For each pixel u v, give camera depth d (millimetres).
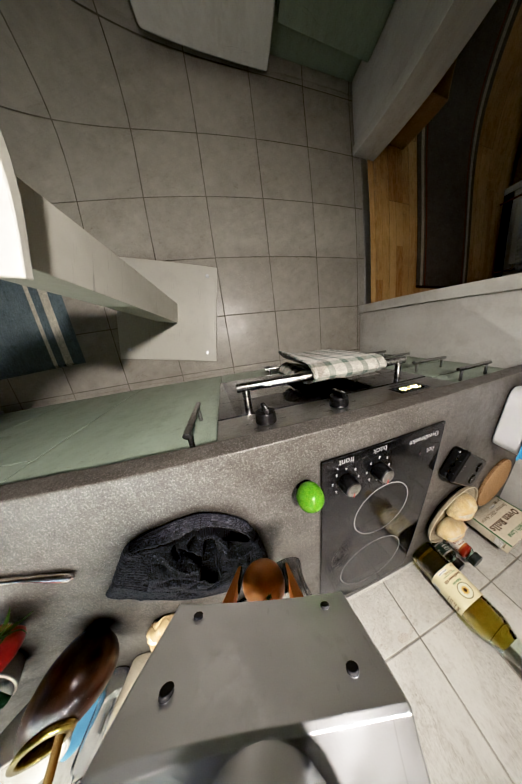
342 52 718
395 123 738
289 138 827
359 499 325
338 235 1038
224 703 59
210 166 786
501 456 498
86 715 285
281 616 103
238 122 755
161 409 550
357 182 975
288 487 277
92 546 218
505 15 925
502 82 1023
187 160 755
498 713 282
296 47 694
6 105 570
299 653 78
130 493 213
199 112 707
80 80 593
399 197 1063
